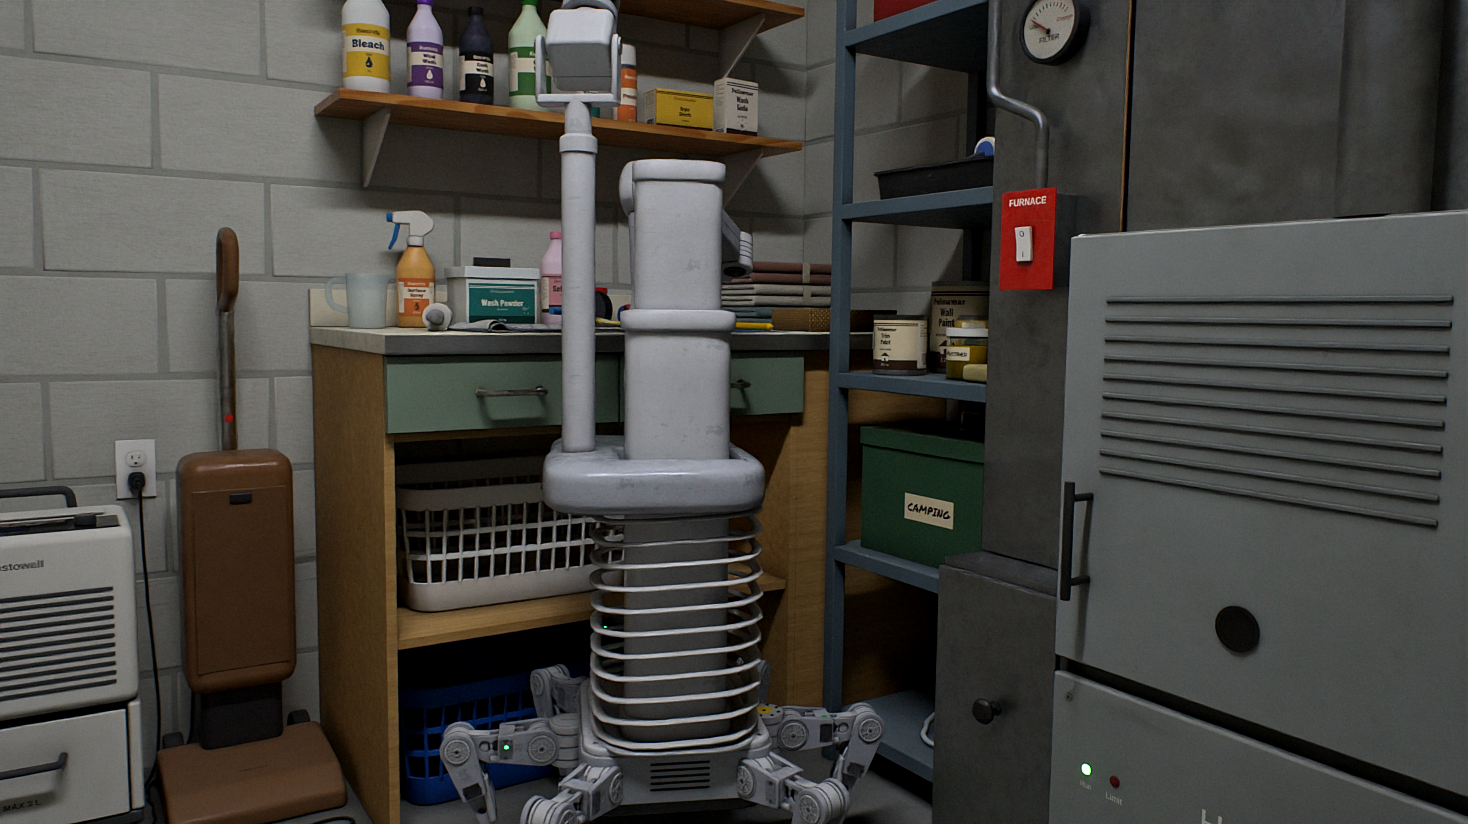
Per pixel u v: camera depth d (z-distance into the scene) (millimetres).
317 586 2290
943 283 2166
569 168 1610
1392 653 977
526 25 2275
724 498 1546
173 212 2097
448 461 2435
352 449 1974
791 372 2202
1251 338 1080
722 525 1632
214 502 1985
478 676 2356
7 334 1968
